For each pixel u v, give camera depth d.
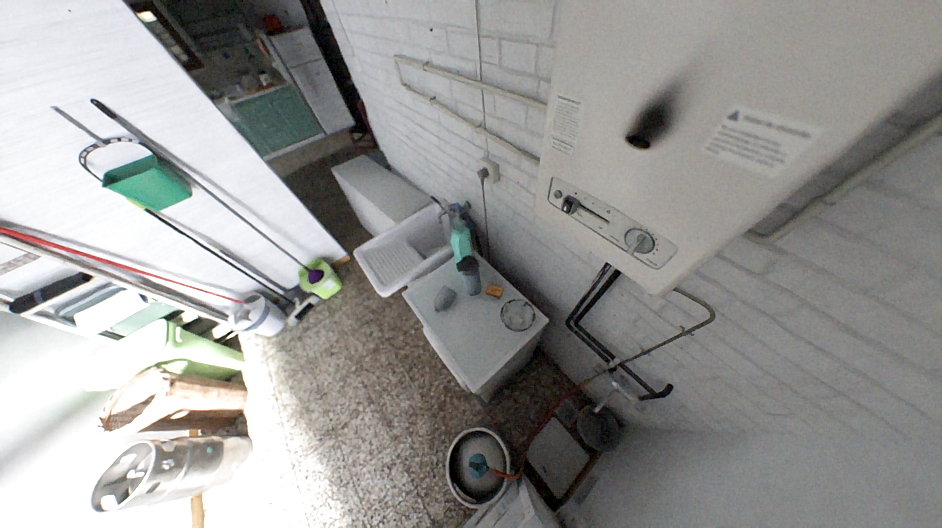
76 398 1.187
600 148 0.333
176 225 1.420
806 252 0.369
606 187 0.362
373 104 1.622
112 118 1.025
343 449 1.517
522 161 0.795
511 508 0.882
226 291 1.848
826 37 0.151
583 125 0.333
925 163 0.245
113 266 1.328
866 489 0.388
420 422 1.588
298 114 3.829
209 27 3.029
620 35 0.241
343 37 1.347
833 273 0.357
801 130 0.183
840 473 0.434
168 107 1.136
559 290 1.097
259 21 3.285
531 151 0.729
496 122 0.778
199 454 1.239
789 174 0.203
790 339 0.457
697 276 0.544
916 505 0.331
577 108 0.325
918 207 0.264
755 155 0.213
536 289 1.284
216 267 1.705
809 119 0.177
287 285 2.185
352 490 1.390
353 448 1.518
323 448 1.525
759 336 0.502
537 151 0.709
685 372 0.747
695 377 0.724
